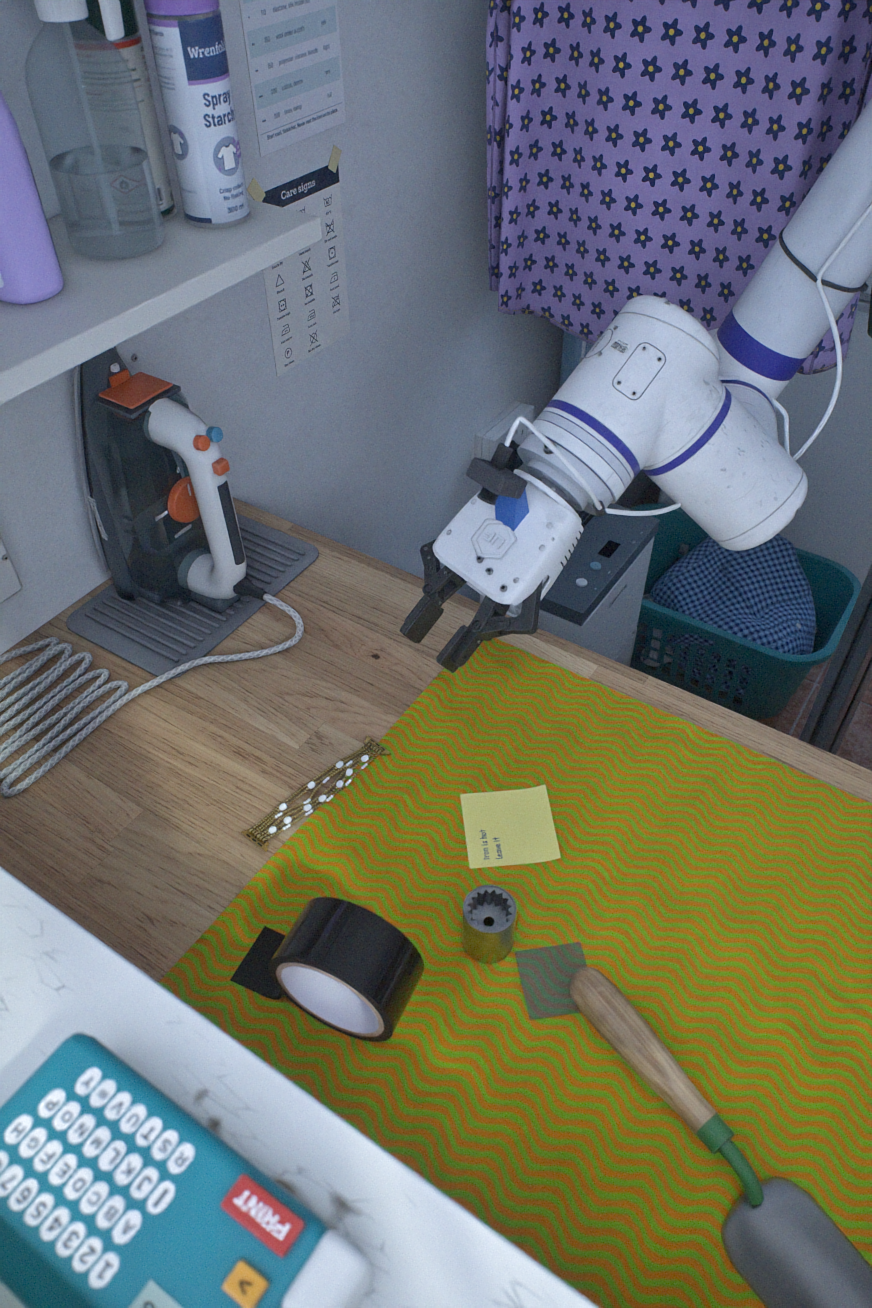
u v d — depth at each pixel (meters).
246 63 0.920
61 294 0.693
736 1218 0.576
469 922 0.676
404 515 1.549
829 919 0.731
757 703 2.012
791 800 0.812
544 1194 0.593
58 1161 0.373
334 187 1.094
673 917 0.732
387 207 1.194
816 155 0.960
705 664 2.009
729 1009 0.679
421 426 1.482
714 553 2.010
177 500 0.899
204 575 0.963
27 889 0.502
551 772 0.835
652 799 0.814
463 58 1.207
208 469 0.850
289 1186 0.399
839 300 0.816
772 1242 0.564
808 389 1.980
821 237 0.782
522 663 0.934
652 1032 0.623
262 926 0.727
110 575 1.035
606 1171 0.603
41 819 0.802
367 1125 0.623
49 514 0.932
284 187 1.026
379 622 0.979
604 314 1.199
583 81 1.049
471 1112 0.629
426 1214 0.391
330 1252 0.350
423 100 1.172
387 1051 0.658
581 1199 0.591
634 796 0.816
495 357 1.603
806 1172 0.602
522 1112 0.629
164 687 0.913
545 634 0.965
